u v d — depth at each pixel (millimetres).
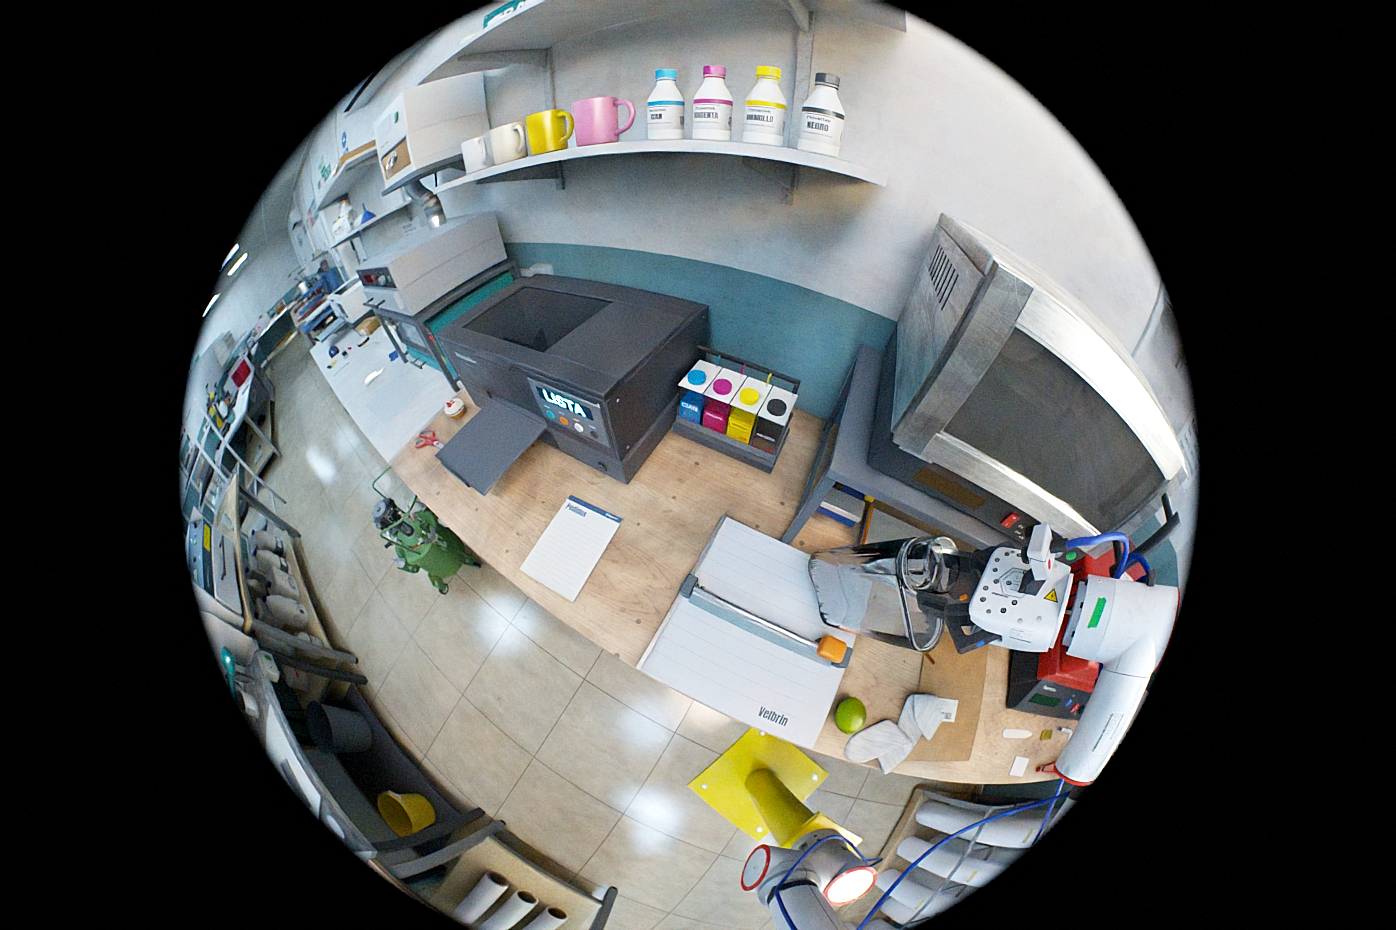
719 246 670
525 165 385
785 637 556
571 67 360
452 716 1021
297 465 1780
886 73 208
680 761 1021
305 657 836
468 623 1293
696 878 672
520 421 742
